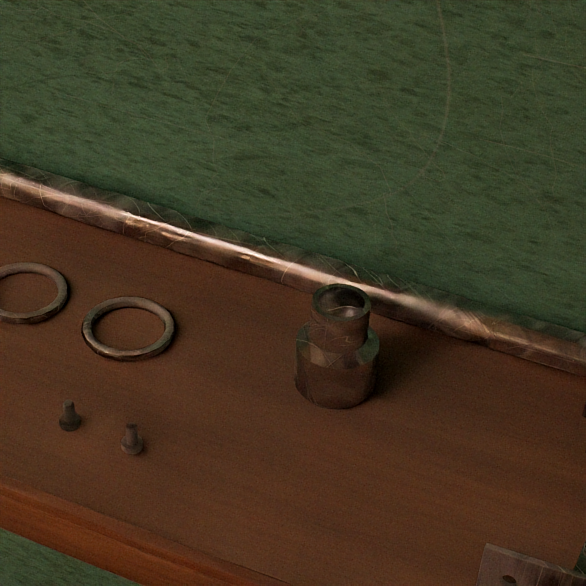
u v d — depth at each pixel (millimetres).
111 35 723
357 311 655
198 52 705
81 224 764
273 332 700
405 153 683
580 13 609
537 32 622
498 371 679
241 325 703
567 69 625
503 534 599
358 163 698
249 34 687
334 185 711
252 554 589
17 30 747
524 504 612
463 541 596
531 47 627
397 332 701
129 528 591
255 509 609
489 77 644
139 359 680
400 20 649
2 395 661
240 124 716
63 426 642
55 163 783
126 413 654
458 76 650
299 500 614
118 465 628
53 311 703
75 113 759
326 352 646
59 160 780
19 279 727
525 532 599
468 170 673
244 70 699
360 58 668
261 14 679
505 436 645
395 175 692
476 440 643
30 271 729
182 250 738
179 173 749
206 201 751
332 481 623
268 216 738
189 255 740
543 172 656
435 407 660
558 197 659
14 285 723
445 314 689
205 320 706
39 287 723
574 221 662
